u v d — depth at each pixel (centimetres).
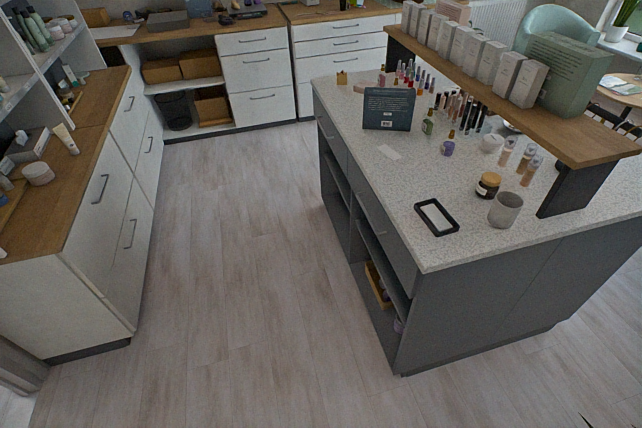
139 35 233.7
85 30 212.7
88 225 135.9
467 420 135.3
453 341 132.5
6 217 122.2
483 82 109.1
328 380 148.1
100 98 195.7
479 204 99.4
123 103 204.7
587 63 81.9
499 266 98.0
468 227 92.9
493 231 91.5
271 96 278.7
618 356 151.4
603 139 83.6
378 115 127.3
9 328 132.1
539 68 88.2
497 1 334.2
